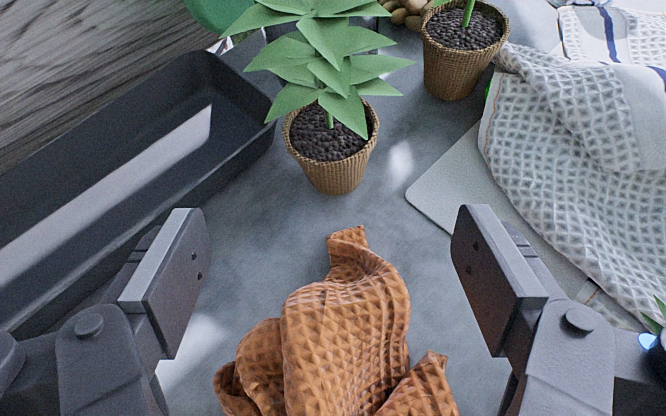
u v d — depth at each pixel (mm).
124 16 276
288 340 156
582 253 198
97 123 273
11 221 265
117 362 63
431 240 232
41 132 289
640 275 195
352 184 242
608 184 220
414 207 244
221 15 275
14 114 268
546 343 64
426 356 175
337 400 153
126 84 310
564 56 290
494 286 85
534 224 217
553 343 64
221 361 211
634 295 185
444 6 259
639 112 199
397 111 284
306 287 185
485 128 241
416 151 265
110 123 279
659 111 196
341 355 156
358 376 166
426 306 213
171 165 279
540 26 312
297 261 235
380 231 238
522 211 222
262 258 238
